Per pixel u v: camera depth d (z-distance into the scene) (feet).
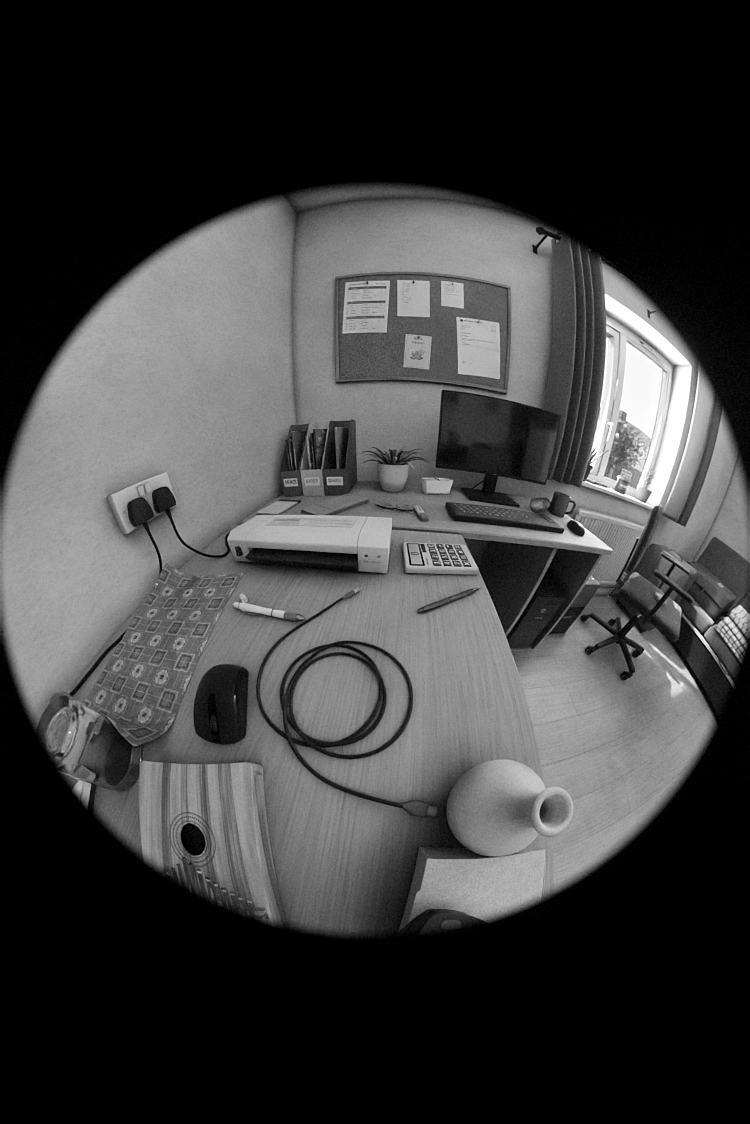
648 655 2.295
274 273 1.124
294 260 1.213
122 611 0.829
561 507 2.277
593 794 0.917
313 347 2.266
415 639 0.893
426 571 1.269
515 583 2.650
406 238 0.940
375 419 2.926
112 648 0.630
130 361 0.479
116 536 0.785
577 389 1.625
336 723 0.590
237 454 1.899
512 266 0.945
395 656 0.823
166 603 0.986
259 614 0.976
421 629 0.939
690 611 1.746
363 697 0.675
